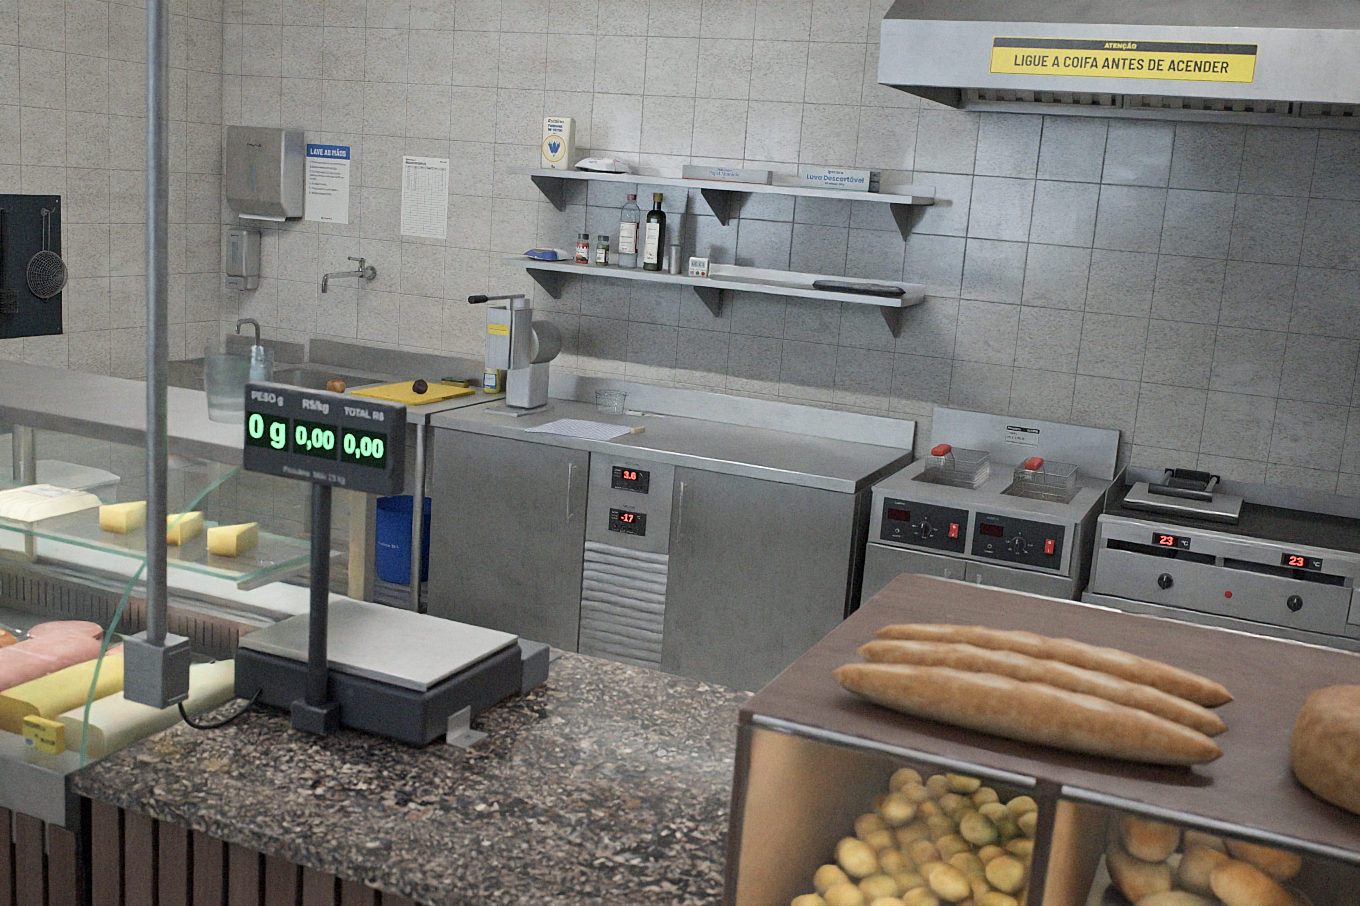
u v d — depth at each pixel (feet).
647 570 14.954
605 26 16.469
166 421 6.220
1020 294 14.972
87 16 16.691
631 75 16.426
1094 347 14.741
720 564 14.567
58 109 16.508
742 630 14.575
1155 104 13.895
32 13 15.989
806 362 16.065
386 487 6.368
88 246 17.201
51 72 16.340
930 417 15.569
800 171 15.762
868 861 5.813
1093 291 14.662
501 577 15.696
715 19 15.907
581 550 15.223
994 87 11.650
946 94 14.195
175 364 18.372
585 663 8.092
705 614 14.723
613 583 15.147
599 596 15.242
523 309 15.829
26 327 16.522
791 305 16.037
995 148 14.856
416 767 6.540
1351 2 10.875
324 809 6.053
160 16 5.857
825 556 14.078
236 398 8.431
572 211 16.999
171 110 18.106
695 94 16.140
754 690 14.620
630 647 15.205
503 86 17.133
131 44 17.355
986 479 14.584
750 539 14.386
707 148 16.173
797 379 16.140
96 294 17.423
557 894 5.487
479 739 6.898
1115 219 14.469
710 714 7.458
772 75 15.731
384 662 6.855
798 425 16.146
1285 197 13.792
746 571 14.458
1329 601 12.246
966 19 11.685
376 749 6.706
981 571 13.237
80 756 6.442
